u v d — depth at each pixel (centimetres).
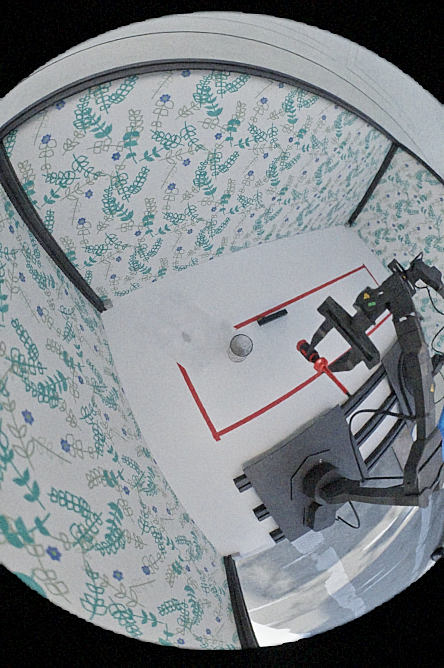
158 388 59.4
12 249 19.7
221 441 54.7
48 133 12.4
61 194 26.8
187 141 31.2
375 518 84.5
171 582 13.0
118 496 23.9
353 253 89.5
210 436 55.1
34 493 9.1
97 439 29.7
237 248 80.0
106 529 15.0
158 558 17.6
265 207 63.6
